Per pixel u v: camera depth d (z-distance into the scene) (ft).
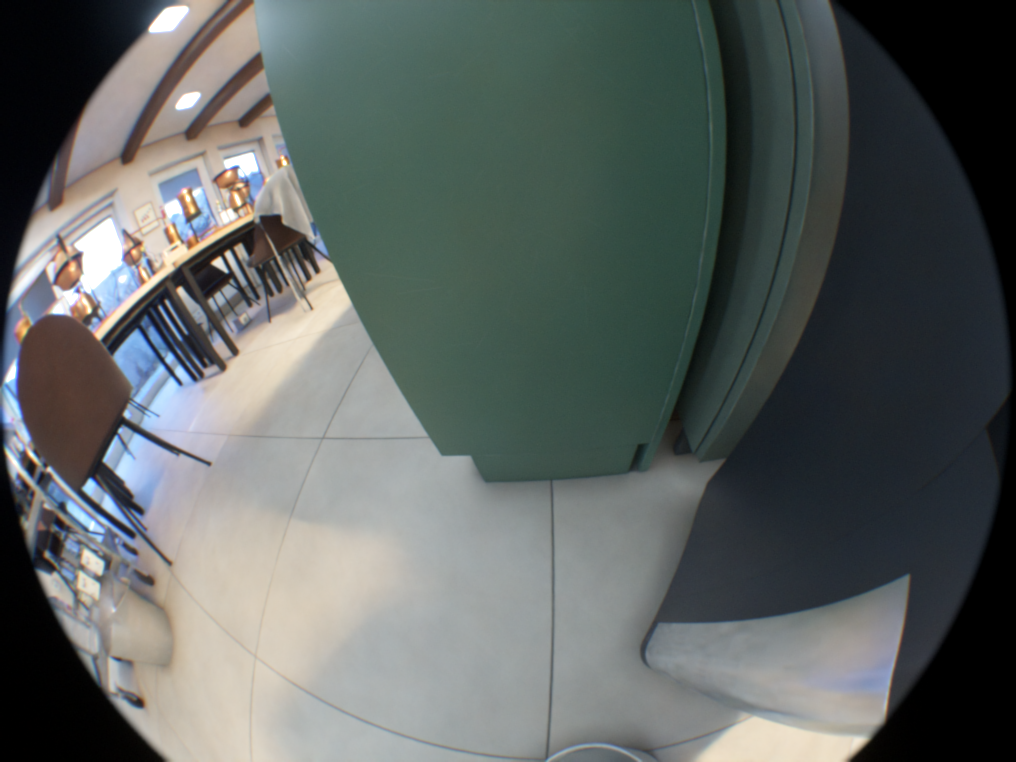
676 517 1.316
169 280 2.458
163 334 3.232
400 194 0.603
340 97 0.388
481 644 1.044
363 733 0.618
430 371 1.054
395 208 0.630
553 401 1.138
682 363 0.953
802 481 0.395
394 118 0.455
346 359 3.036
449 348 0.971
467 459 1.854
